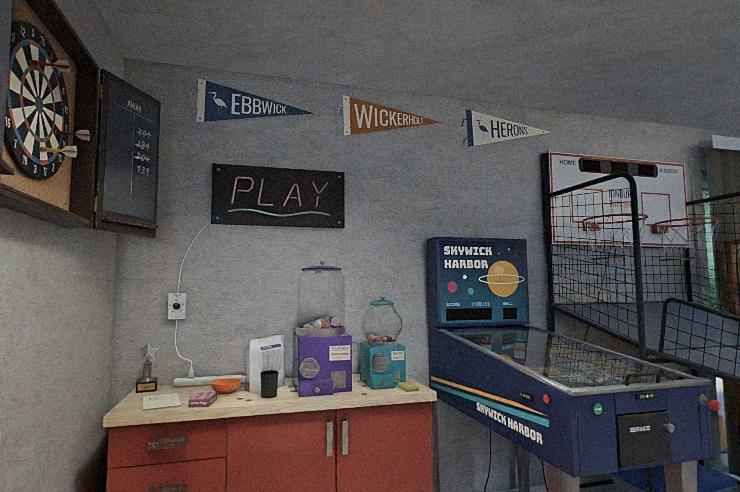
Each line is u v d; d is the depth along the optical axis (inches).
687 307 104.04
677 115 108.73
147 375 73.01
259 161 85.41
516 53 79.44
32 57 44.91
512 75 87.72
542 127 103.92
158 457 60.68
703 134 117.71
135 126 64.11
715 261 111.26
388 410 69.97
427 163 95.06
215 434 62.87
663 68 85.17
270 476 64.38
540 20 69.61
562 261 102.25
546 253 101.26
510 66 84.13
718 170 111.00
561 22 70.16
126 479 59.42
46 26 48.54
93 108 57.53
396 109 94.17
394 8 66.44
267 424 64.88
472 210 97.04
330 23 70.15
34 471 48.79
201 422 62.51
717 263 103.03
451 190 96.07
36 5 44.93
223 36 73.65
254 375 71.62
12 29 41.08
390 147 93.05
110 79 60.05
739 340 84.51
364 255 89.51
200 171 82.31
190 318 79.70
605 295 104.71
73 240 58.44
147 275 78.39
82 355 62.38
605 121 109.14
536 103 101.22
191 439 61.98
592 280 104.07
